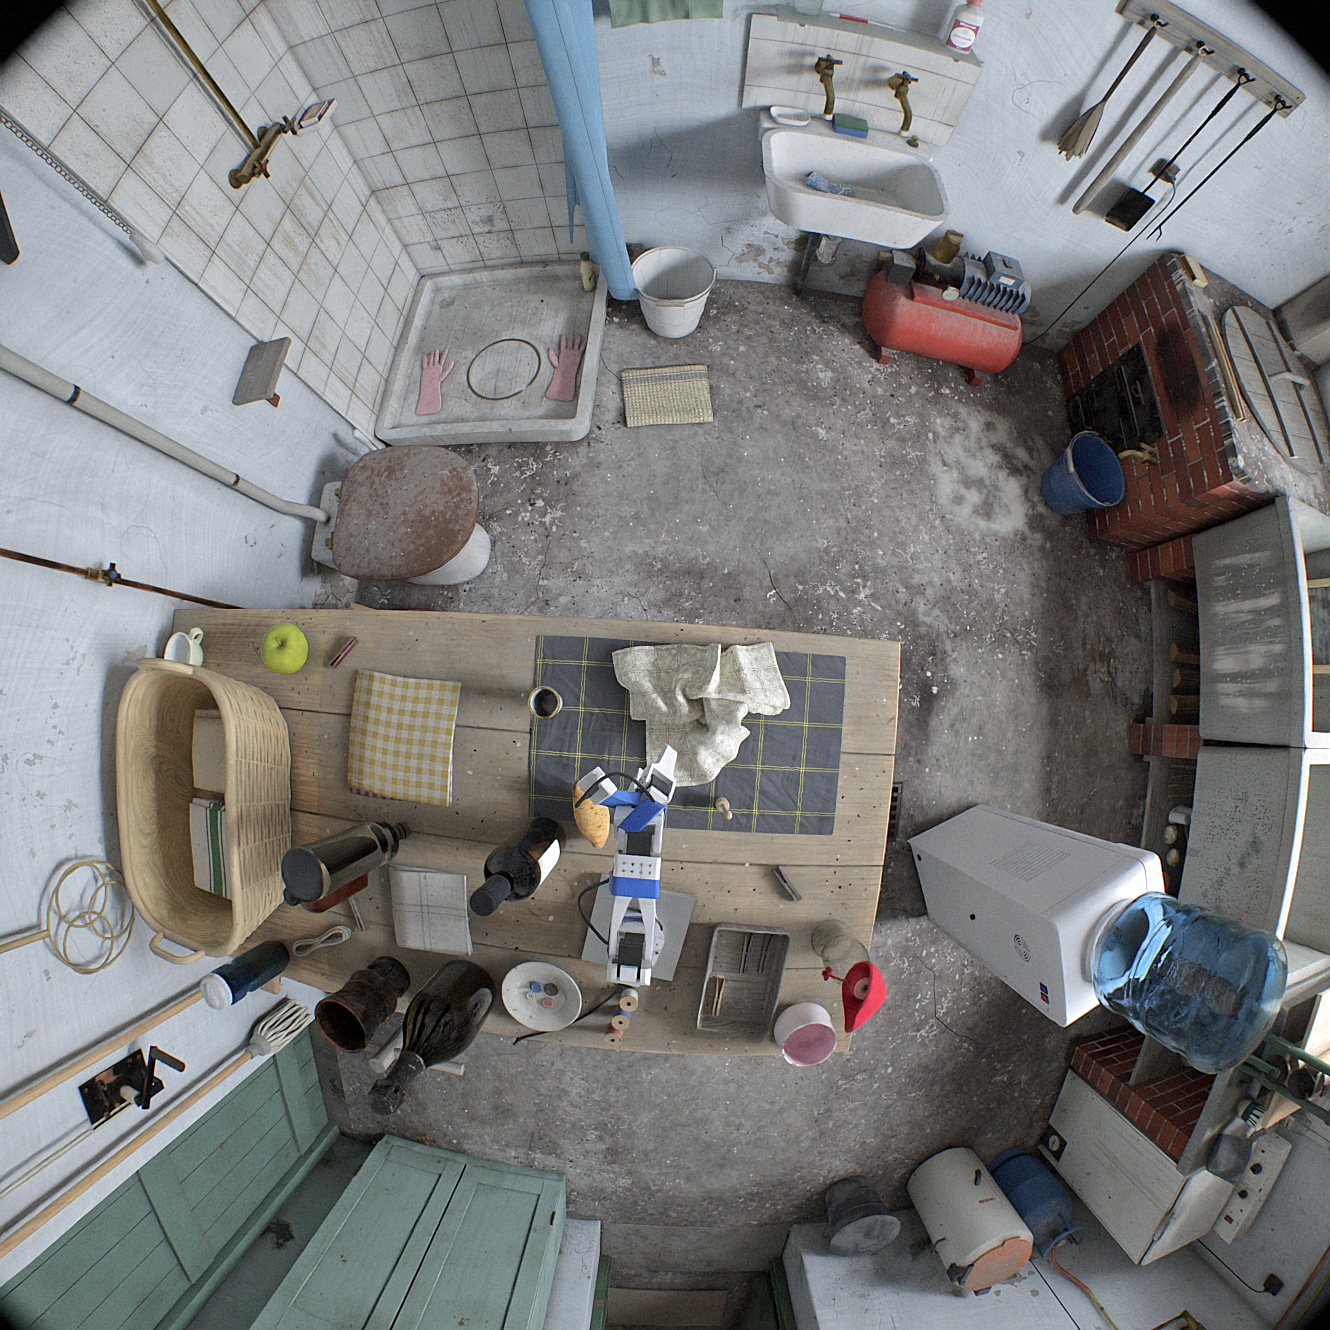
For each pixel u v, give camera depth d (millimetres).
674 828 881
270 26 512
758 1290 1528
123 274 540
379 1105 501
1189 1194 804
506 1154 1682
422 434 1660
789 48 741
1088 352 1528
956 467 1737
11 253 301
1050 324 1578
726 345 1764
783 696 864
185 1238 734
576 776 886
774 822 878
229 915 807
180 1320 561
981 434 1740
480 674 895
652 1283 1644
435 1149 1673
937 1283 1179
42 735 576
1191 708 1530
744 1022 857
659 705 853
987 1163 1638
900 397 1749
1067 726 1701
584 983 876
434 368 1726
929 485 1737
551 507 1754
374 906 886
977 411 1743
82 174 354
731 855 879
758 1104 1677
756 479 1746
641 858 629
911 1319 1038
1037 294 1442
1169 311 1053
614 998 874
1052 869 1058
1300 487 916
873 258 1515
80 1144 461
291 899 674
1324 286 697
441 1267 1067
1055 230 1111
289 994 1305
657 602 1739
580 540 1749
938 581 1726
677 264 1591
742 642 889
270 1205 1123
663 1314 1626
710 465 1750
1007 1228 1108
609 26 715
